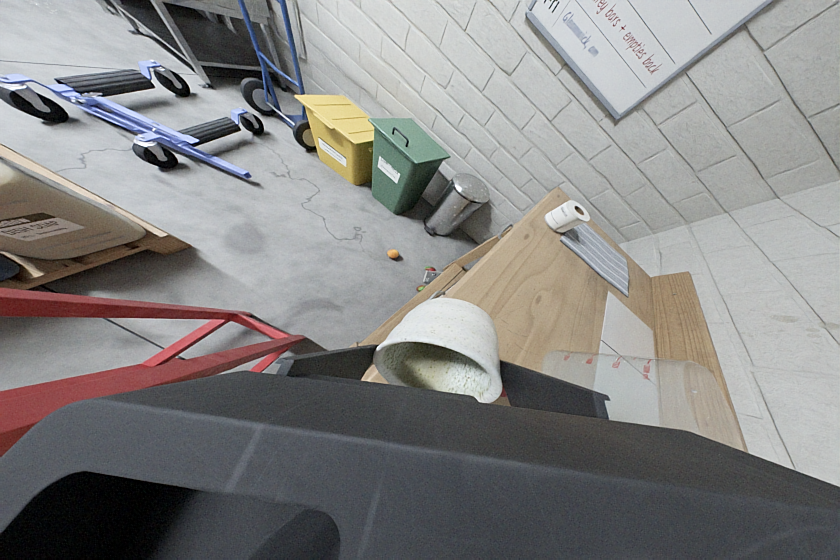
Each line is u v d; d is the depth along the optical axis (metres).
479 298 0.279
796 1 0.424
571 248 0.471
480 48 0.726
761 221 0.614
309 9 0.905
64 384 0.390
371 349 0.104
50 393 0.148
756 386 0.350
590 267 0.489
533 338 0.298
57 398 0.147
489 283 0.300
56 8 0.886
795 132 0.542
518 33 0.653
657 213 0.847
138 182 0.788
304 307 0.886
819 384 0.309
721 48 0.504
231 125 0.945
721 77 0.534
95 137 0.780
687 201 0.768
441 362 0.150
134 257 0.705
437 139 1.089
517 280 0.335
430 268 1.222
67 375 0.558
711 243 0.665
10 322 0.549
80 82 0.735
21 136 0.691
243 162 1.006
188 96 1.005
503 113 0.846
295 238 0.981
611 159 0.784
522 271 0.351
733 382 0.369
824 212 0.518
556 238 0.465
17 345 0.541
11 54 0.760
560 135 0.807
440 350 0.164
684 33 0.509
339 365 0.069
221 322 0.650
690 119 0.613
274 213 0.981
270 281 0.865
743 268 0.530
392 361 0.124
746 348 0.397
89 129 0.781
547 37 0.621
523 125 0.841
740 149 0.612
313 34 0.984
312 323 0.877
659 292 0.616
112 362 0.600
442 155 0.964
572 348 0.333
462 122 0.956
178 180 0.851
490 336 0.111
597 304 0.434
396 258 1.207
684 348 0.450
